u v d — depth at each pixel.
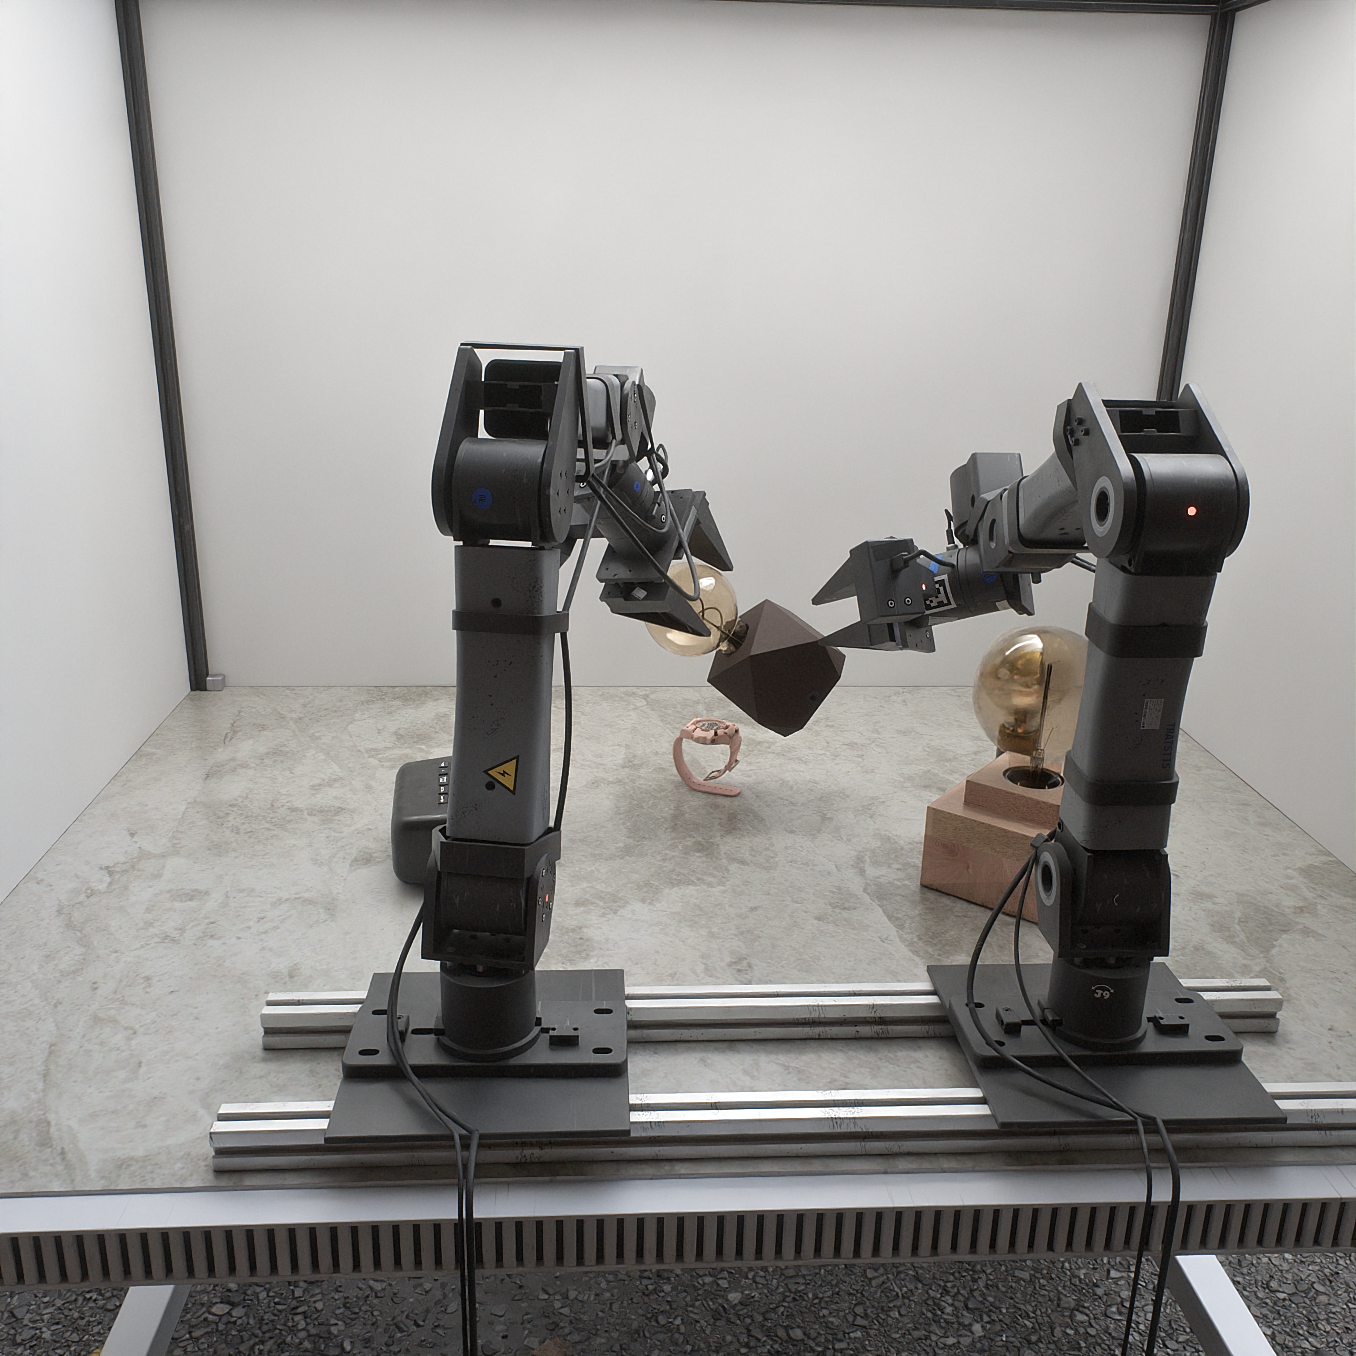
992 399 1.632
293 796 1.368
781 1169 0.835
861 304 1.585
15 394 1.169
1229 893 1.207
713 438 1.627
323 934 1.101
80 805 1.315
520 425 0.952
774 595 1.698
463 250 1.537
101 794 1.363
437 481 0.812
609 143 1.509
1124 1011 0.882
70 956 1.061
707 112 1.505
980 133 1.530
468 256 1.540
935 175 1.542
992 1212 0.817
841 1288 1.743
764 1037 0.967
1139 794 0.851
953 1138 0.849
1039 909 0.914
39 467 1.219
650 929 1.120
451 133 1.495
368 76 1.471
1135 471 0.787
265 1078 0.913
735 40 1.482
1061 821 0.908
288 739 1.521
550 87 1.486
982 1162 0.846
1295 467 1.357
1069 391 1.635
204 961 1.057
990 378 1.624
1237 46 1.483
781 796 1.395
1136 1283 0.807
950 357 1.612
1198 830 1.336
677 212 1.538
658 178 1.524
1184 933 1.134
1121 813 0.857
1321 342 1.310
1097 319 1.608
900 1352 1.646
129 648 1.453
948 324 1.599
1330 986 1.059
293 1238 0.794
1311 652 1.326
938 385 1.623
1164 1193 0.827
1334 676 1.285
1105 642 0.822
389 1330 1.662
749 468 1.642
